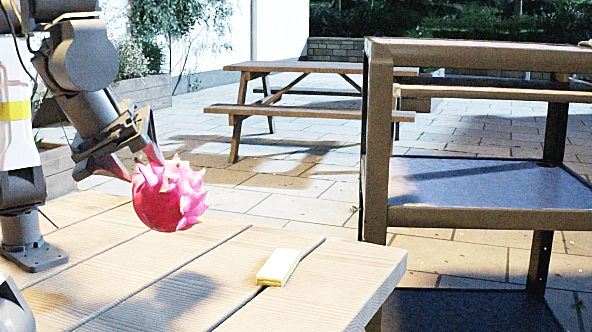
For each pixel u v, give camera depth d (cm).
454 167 176.9
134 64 680.4
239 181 408.6
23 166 83.0
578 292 236.5
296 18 1335.2
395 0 4872.8
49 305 72.2
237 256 90.0
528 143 549.4
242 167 447.6
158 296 76.1
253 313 72.2
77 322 68.4
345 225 322.0
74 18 60.1
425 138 566.5
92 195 120.2
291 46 1322.2
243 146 522.4
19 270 82.2
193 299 75.5
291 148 515.8
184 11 856.2
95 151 61.4
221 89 957.4
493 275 256.2
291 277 82.8
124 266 85.3
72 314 70.2
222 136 567.8
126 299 76.2
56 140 544.4
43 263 82.7
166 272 83.9
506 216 134.5
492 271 260.5
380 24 1769.9
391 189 153.3
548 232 191.5
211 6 947.9
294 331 67.9
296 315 71.8
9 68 78.4
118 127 62.1
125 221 104.8
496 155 496.3
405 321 178.4
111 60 55.5
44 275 81.0
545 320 176.1
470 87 129.0
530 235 305.3
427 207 136.1
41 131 590.7
